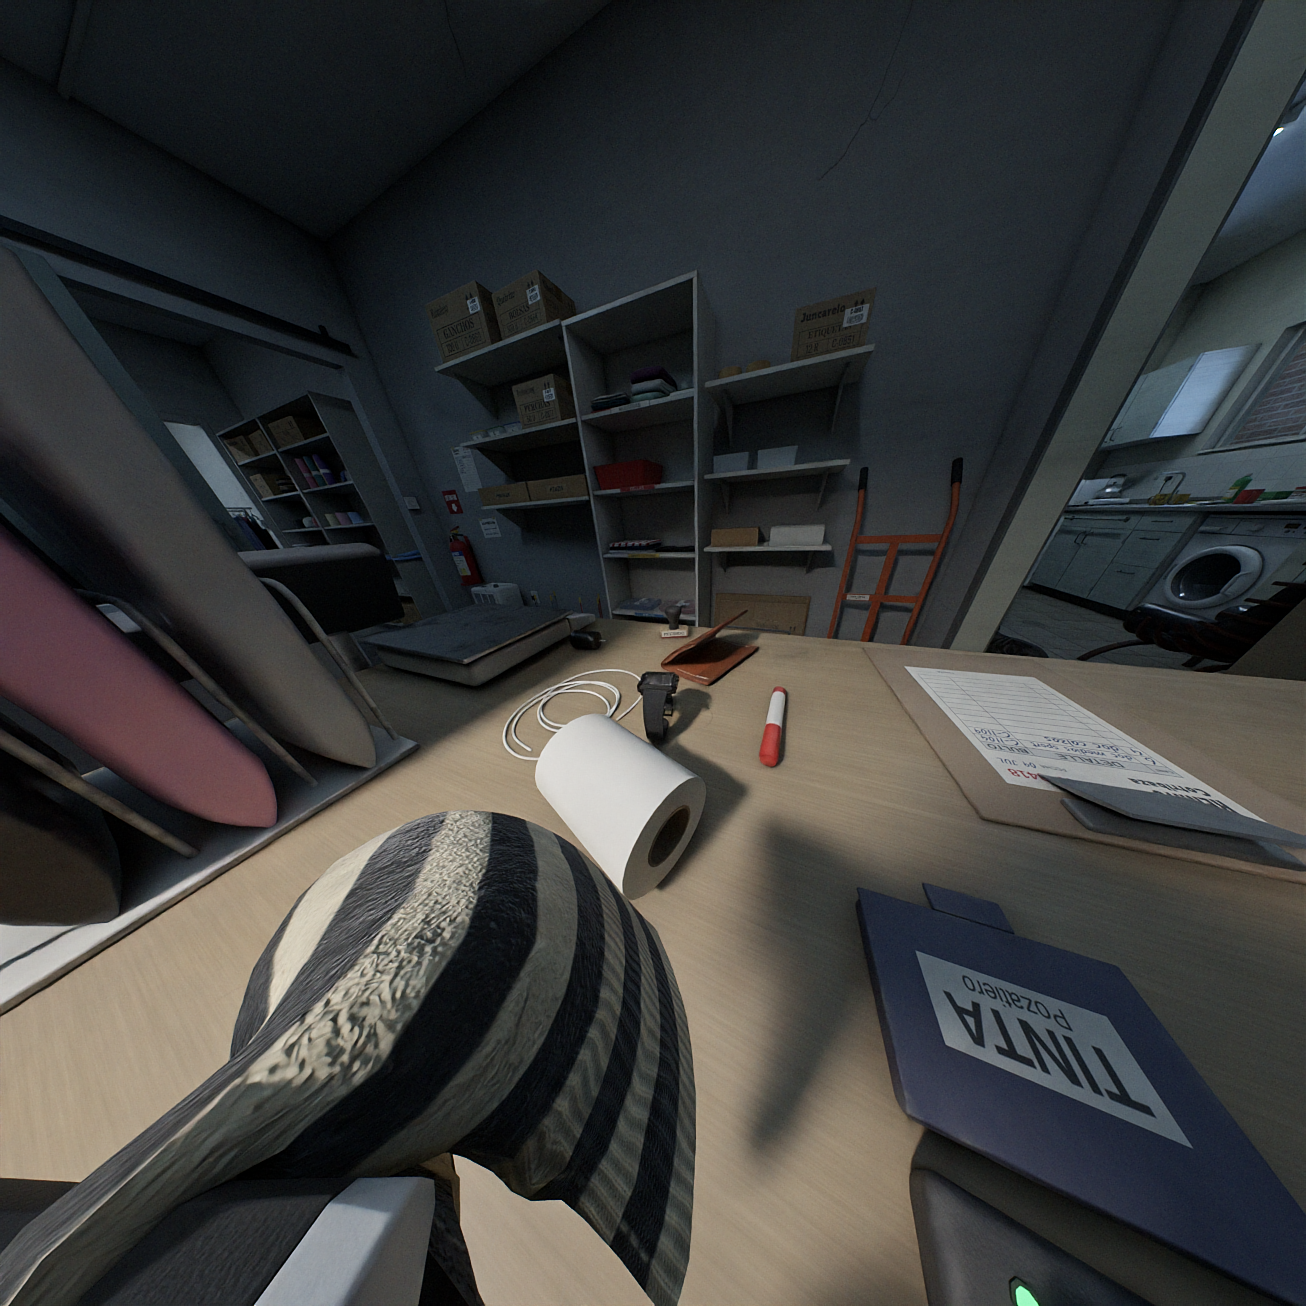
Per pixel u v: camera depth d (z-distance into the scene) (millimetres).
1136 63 753
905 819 212
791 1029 129
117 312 2198
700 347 1157
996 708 313
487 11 1009
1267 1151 99
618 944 55
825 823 213
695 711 344
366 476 2321
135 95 1148
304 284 1721
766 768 262
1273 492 1934
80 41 1004
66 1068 129
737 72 978
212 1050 132
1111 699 322
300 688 230
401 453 2252
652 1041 52
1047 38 778
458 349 1507
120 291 1268
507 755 294
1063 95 805
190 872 198
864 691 362
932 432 1203
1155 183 706
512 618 520
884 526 1409
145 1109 118
